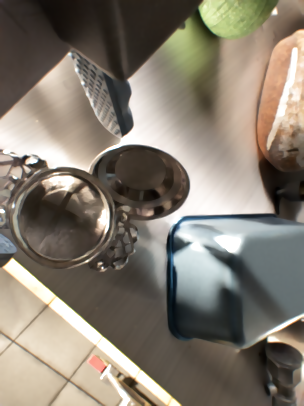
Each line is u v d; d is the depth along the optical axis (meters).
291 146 0.326
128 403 0.792
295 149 0.330
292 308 0.249
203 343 0.275
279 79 0.342
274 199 0.378
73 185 0.183
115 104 0.110
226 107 0.315
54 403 0.913
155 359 0.236
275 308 0.229
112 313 0.211
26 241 0.149
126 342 0.218
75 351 0.964
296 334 0.403
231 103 0.322
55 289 0.184
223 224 0.252
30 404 0.867
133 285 0.224
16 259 0.170
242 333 0.199
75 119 0.198
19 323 0.854
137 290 0.226
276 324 0.229
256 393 0.331
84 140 0.202
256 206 0.348
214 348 0.285
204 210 0.283
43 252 0.161
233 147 0.321
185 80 0.273
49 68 0.057
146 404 0.979
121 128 0.131
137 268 0.227
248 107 0.345
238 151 0.327
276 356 0.322
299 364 0.308
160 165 0.196
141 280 0.229
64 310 0.945
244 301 0.201
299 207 0.427
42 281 0.179
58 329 0.929
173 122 0.260
